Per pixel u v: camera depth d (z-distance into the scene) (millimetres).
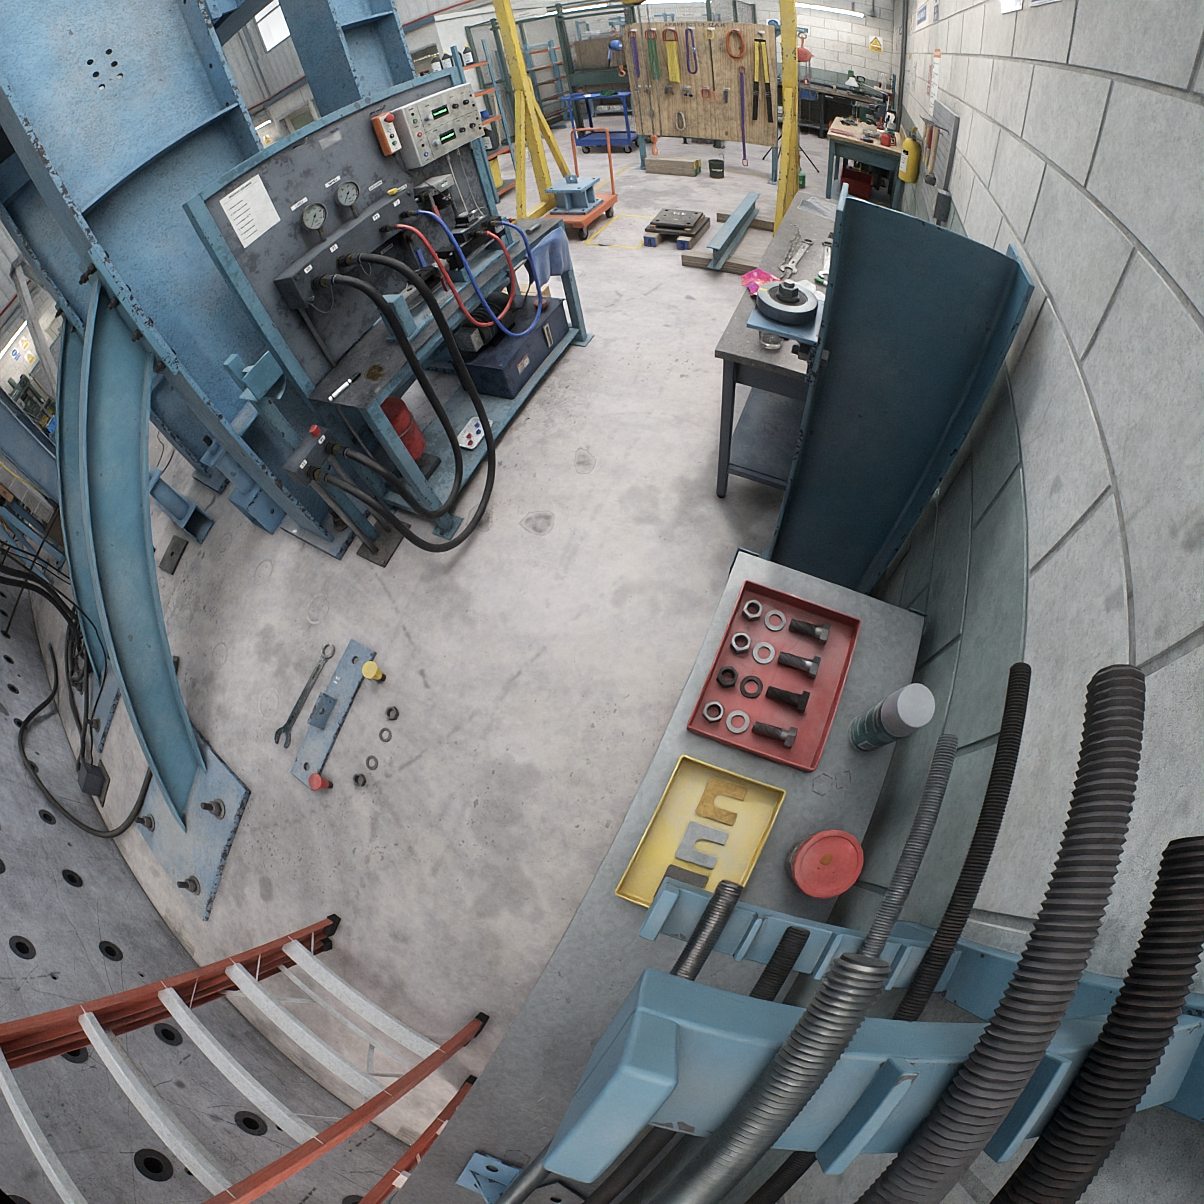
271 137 6826
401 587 1987
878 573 1215
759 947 280
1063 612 365
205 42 403
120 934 913
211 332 1231
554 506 2070
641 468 2106
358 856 1490
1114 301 271
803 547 1418
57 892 742
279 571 2122
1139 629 226
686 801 714
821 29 3230
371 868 1467
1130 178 163
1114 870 58
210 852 1449
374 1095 615
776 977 253
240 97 672
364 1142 705
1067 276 375
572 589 1892
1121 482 283
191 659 1963
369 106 1033
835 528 1274
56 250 845
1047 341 463
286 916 1359
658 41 2521
